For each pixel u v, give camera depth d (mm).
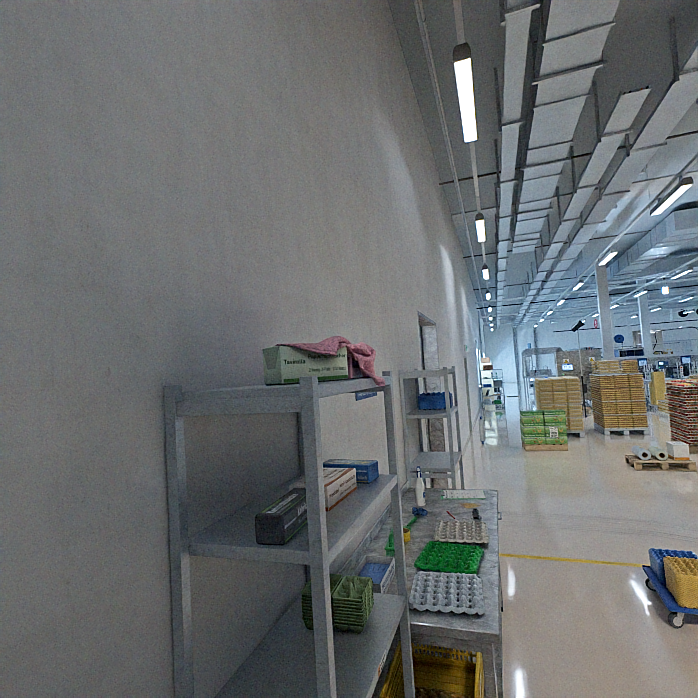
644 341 22431
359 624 1391
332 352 1266
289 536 1053
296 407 974
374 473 1574
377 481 1560
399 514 1641
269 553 1015
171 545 1064
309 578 1749
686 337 35183
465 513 2893
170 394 1077
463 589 1824
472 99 4519
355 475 1475
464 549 2220
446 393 3586
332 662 945
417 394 4409
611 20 4360
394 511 1647
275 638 1415
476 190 7476
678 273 15741
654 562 3383
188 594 1071
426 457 4079
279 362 1207
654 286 23130
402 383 3704
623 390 10303
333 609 1422
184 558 1066
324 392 1024
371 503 1314
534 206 9361
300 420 1780
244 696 1170
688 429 8018
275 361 1223
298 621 1502
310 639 1397
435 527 2675
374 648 1331
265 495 1472
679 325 35351
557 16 4255
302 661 1294
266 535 1033
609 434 10340
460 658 2432
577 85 5335
